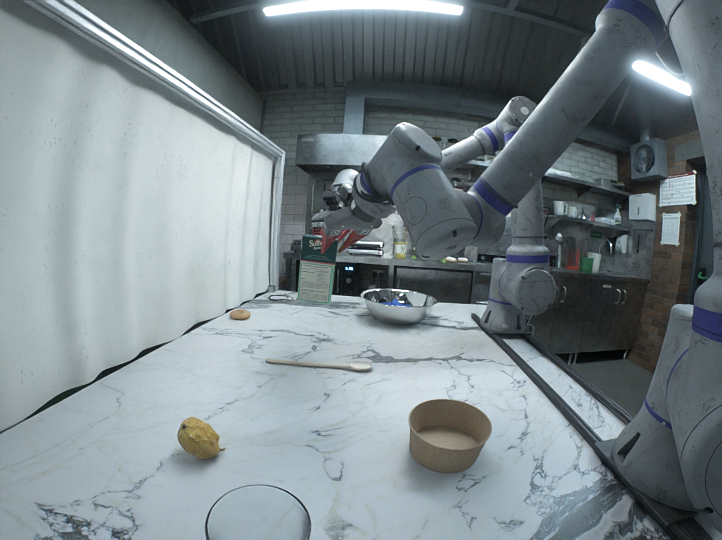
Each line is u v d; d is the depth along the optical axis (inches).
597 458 13.51
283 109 101.69
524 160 15.60
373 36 82.58
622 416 16.96
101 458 10.77
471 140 37.84
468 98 86.09
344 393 24.58
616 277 78.04
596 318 81.54
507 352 34.07
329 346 35.38
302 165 92.58
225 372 25.65
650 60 39.37
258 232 57.33
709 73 4.44
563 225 99.74
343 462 15.79
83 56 13.18
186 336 32.78
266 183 59.27
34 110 10.58
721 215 5.29
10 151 9.66
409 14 73.98
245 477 13.24
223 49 85.90
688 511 6.55
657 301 72.10
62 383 15.03
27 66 9.07
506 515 10.80
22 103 9.59
